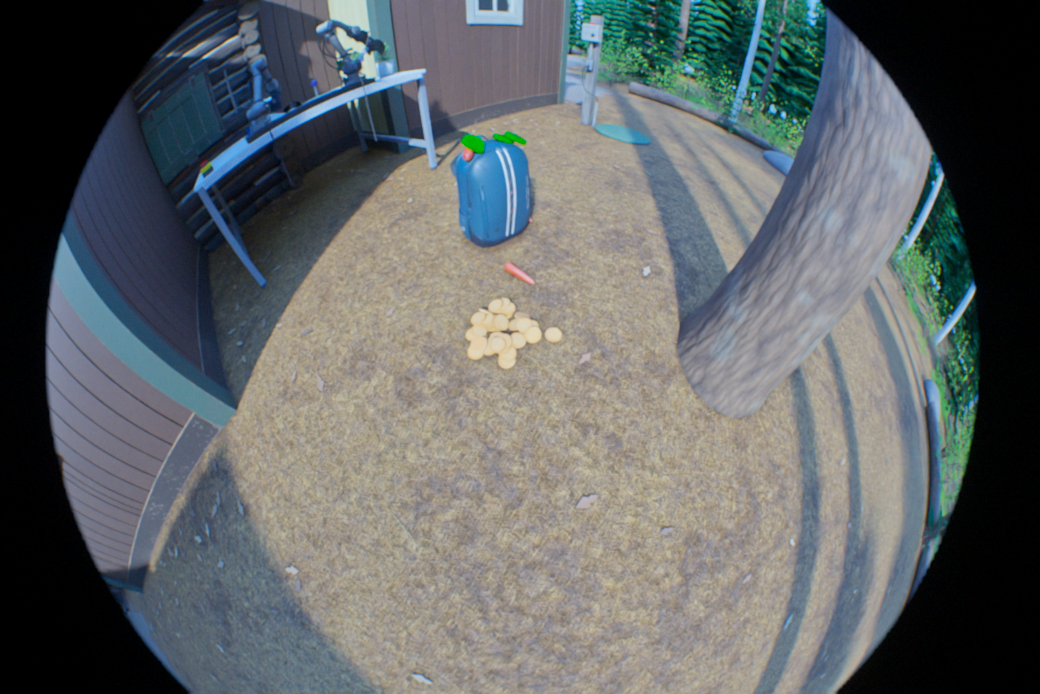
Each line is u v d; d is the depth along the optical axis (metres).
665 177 1.874
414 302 1.184
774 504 0.724
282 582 0.591
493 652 0.555
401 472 0.846
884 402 0.849
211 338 1.031
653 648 0.522
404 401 0.968
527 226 1.437
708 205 1.705
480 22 1.431
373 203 1.622
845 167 0.223
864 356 1.053
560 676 0.499
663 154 2.177
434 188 1.672
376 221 1.507
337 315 1.159
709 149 2.577
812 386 0.966
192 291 1.006
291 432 0.889
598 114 2.810
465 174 1.028
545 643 0.572
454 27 1.361
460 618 0.617
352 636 0.535
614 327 1.121
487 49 1.754
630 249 1.365
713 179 2.008
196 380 0.691
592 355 1.059
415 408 0.956
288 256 1.407
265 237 1.563
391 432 0.911
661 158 2.106
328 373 1.017
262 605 0.511
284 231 1.566
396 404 0.962
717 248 1.430
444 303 1.179
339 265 1.325
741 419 0.914
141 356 0.393
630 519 0.770
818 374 0.998
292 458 0.839
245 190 1.638
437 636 0.577
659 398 0.971
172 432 0.598
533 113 2.667
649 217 1.533
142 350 0.393
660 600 0.618
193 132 0.730
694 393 0.976
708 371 0.915
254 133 0.711
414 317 1.145
